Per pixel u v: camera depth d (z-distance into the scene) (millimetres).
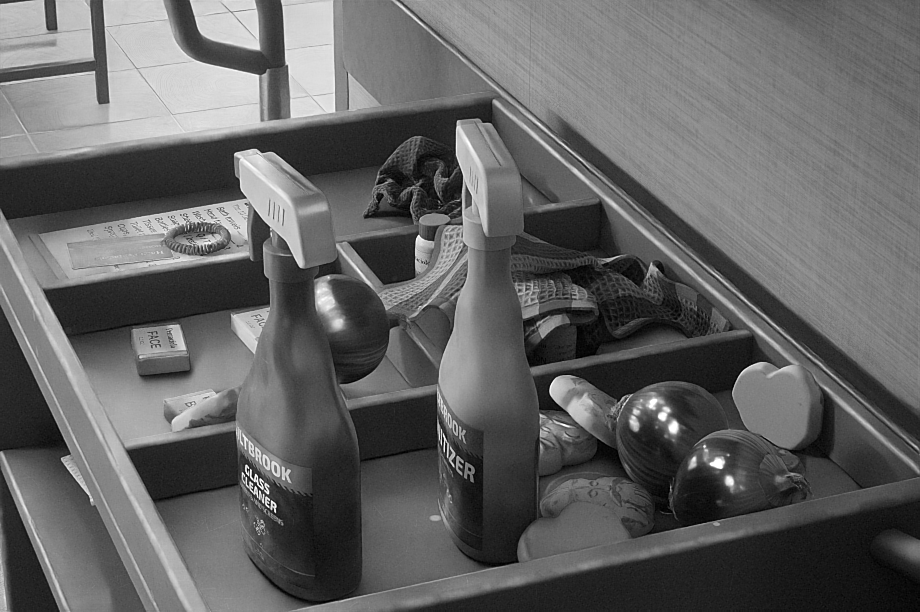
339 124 2019
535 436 1407
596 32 1963
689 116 1816
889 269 1558
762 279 1741
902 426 1575
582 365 1594
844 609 1439
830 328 1651
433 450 1571
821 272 1651
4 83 5081
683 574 1376
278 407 1358
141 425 1602
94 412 1515
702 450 1425
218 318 1760
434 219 1757
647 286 1772
